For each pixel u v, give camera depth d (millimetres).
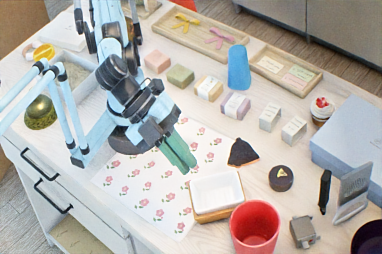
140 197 1316
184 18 1695
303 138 1287
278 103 1381
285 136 1281
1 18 2522
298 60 1432
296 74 1419
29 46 1831
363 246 1050
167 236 1226
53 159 1479
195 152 1355
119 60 1003
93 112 1553
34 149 1541
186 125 1421
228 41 1581
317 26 2571
